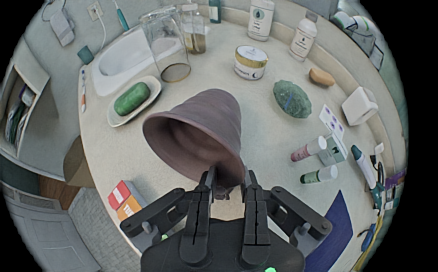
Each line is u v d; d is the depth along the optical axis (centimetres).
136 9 39.9
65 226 59.7
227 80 21.9
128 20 42.9
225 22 36.2
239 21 33.5
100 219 84.9
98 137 19.9
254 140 17.2
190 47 23.9
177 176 16.2
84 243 67.8
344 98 18.9
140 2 37.2
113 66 45.6
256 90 20.5
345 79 17.1
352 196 10.0
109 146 18.9
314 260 7.3
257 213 5.9
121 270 59.7
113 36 44.5
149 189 15.7
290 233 5.3
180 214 9.1
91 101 25.0
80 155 71.5
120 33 46.4
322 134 16.2
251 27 25.6
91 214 86.4
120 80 24.5
